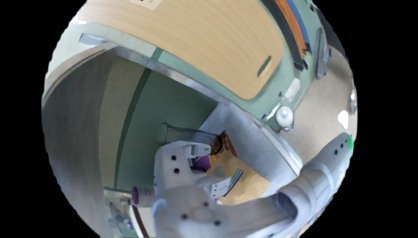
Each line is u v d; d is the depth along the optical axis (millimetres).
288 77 557
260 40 289
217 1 189
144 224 1219
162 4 162
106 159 417
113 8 117
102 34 173
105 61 150
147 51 264
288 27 266
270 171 246
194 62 275
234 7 207
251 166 294
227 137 393
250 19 238
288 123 533
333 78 532
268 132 622
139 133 410
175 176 98
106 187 507
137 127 391
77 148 95
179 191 74
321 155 56
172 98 380
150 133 430
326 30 194
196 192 75
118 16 139
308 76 683
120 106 320
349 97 298
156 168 112
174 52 244
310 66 614
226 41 265
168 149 139
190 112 442
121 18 146
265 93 549
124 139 397
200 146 206
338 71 440
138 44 242
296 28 285
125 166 492
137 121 377
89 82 109
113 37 197
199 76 368
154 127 421
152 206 67
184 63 325
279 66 473
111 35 190
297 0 205
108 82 261
